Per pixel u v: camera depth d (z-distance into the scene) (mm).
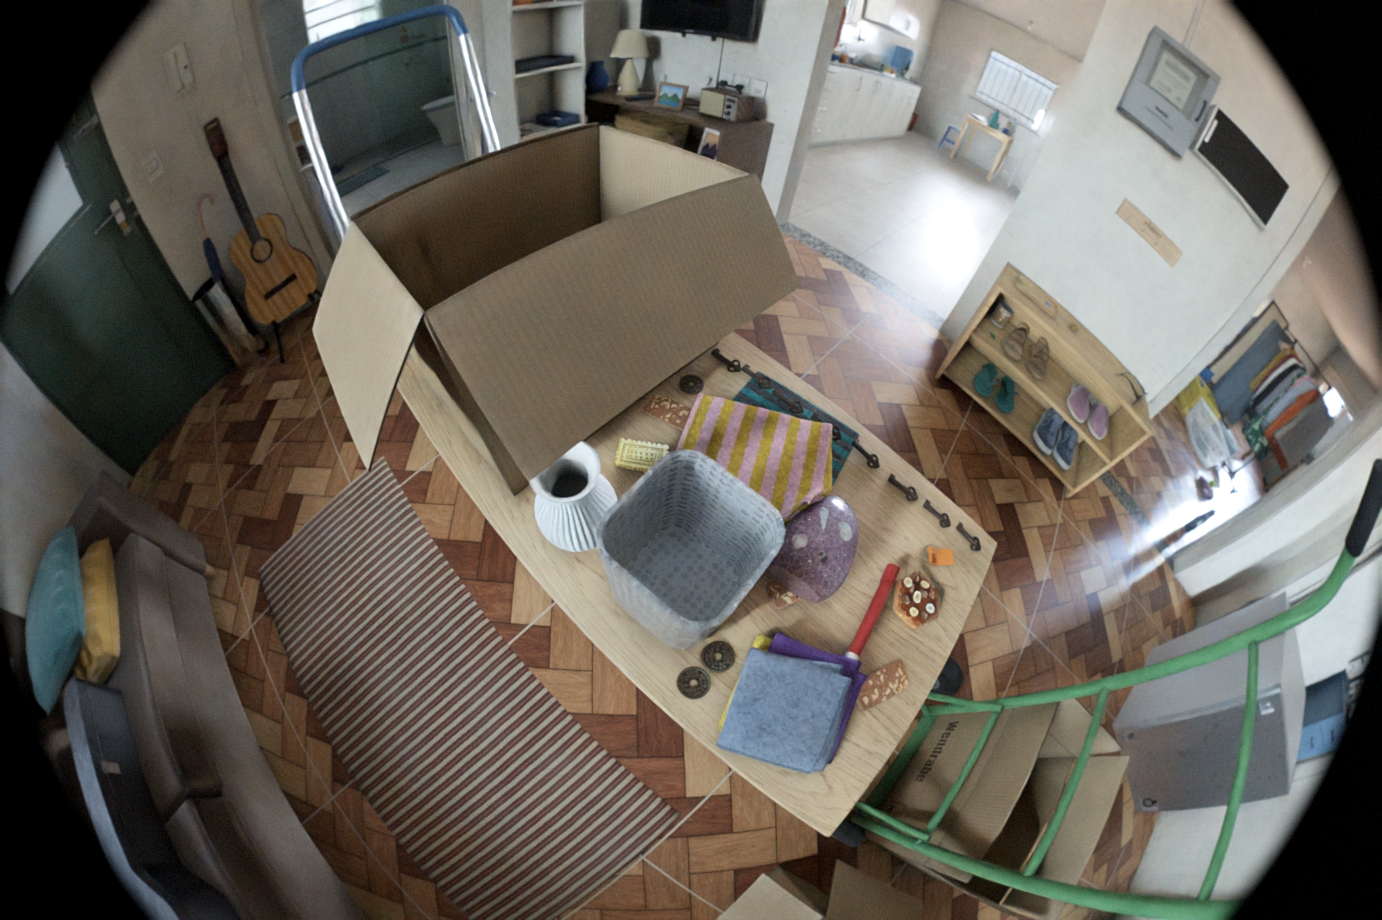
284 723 633
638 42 1381
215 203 723
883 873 635
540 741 778
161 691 290
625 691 870
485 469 521
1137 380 944
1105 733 448
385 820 583
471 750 736
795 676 406
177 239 641
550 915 537
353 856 497
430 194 404
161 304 705
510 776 720
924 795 640
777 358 1455
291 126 1193
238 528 876
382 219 374
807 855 675
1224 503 1517
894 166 3187
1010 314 1278
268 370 1224
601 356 345
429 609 894
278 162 867
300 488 996
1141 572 1136
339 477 1040
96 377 476
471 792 680
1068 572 1117
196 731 329
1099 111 593
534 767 742
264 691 658
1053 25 1682
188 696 366
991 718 603
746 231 425
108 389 560
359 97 2282
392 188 2146
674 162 484
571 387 333
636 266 351
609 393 355
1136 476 1441
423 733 732
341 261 341
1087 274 1010
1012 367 1230
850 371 1469
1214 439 1524
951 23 3138
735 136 1454
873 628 462
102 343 462
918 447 1322
